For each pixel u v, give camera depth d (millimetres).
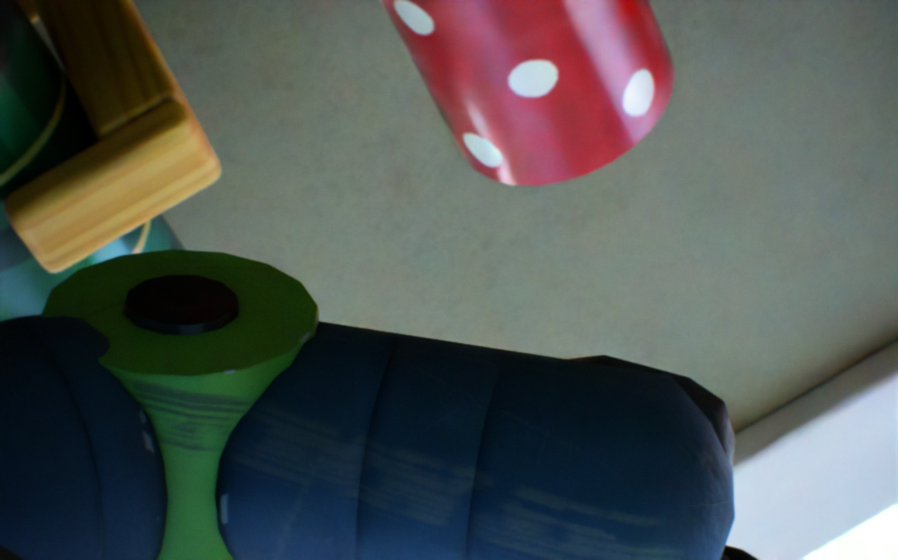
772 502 752
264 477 120
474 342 680
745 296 710
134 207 465
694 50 645
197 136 461
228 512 121
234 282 128
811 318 727
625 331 700
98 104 470
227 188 614
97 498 118
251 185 616
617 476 117
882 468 762
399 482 119
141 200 464
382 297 657
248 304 125
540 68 498
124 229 467
